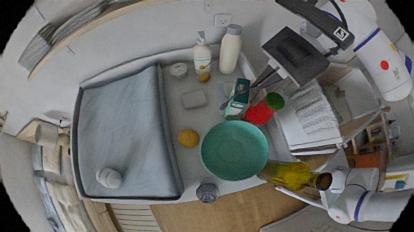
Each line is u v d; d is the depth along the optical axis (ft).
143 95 1.479
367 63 0.307
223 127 1.413
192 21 1.223
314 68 0.509
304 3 0.250
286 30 0.544
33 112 1.197
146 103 1.406
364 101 2.580
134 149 1.314
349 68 2.532
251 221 3.337
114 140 1.337
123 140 1.342
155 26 1.154
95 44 1.015
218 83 1.746
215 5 1.023
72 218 1.435
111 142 1.327
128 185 1.157
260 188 3.812
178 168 1.335
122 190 1.129
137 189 1.151
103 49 1.161
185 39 1.508
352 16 0.186
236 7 1.074
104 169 1.043
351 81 2.998
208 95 1.681
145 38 1.289
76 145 1.194
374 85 2.695
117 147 1.316
